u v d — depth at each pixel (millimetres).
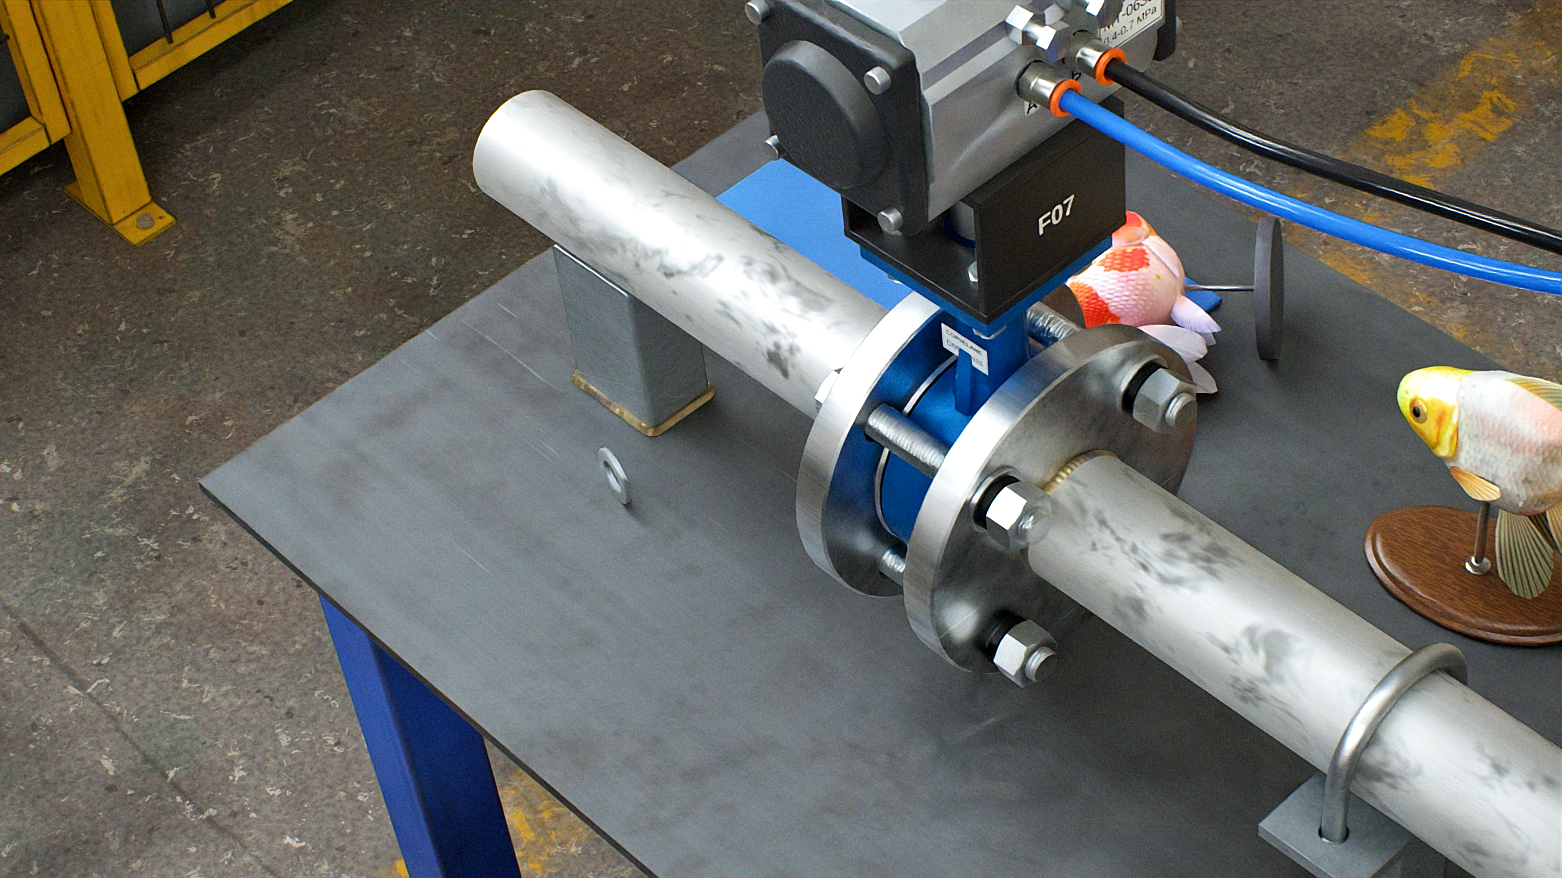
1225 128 1034
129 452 2565
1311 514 1401
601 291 1430
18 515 2522
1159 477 1289
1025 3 1050
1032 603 1266
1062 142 1108
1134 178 1583
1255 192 1007
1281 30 2833
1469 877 1245
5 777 2315
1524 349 2498
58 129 2686
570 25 2939
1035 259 1133
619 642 1384
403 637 1398
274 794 2280
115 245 2766
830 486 1231
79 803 2290
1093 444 1234
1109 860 1270
